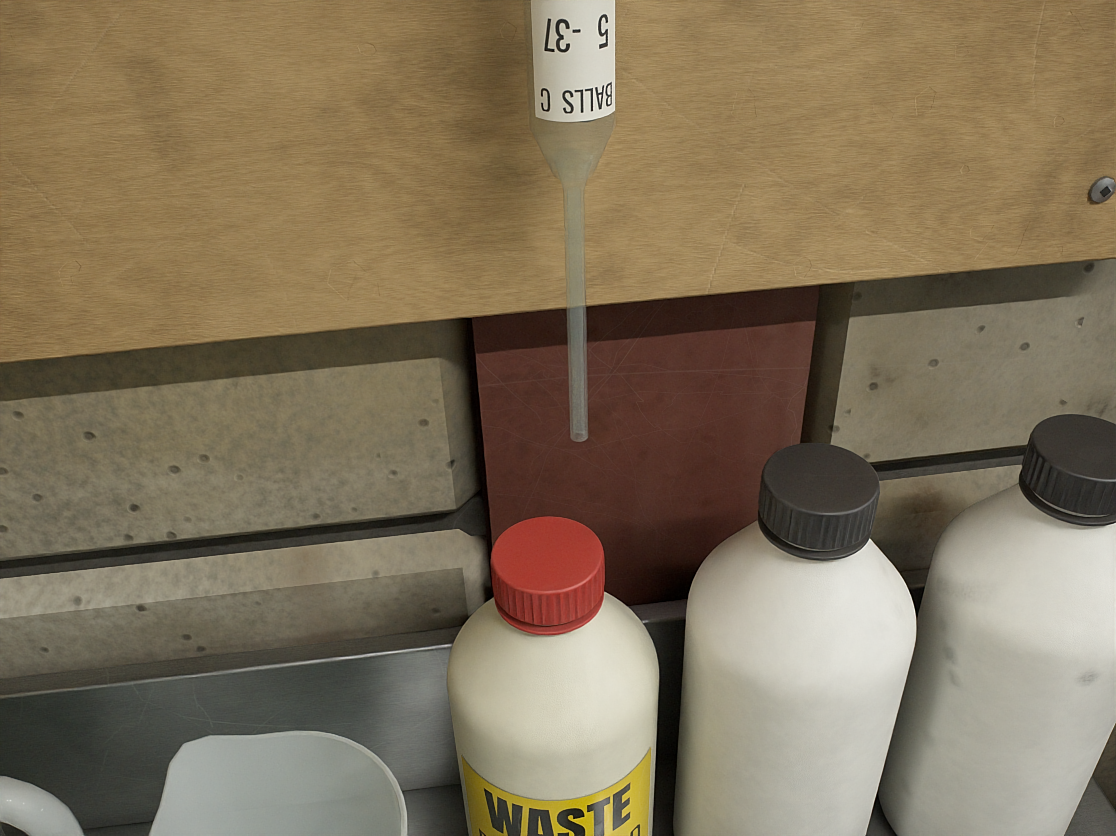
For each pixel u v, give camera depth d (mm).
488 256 355
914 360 432
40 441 399
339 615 472
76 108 308
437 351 399
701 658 390
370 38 308
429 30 309
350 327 364
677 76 328
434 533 467
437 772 509
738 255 368
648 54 322
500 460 434
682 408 431
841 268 376
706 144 342
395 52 312
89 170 319
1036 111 350
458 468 437
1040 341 436
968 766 424
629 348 410
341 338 391
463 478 442
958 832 447
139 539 432
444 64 316
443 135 329
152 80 307
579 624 369
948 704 418
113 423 398
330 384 402
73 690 445
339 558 462
